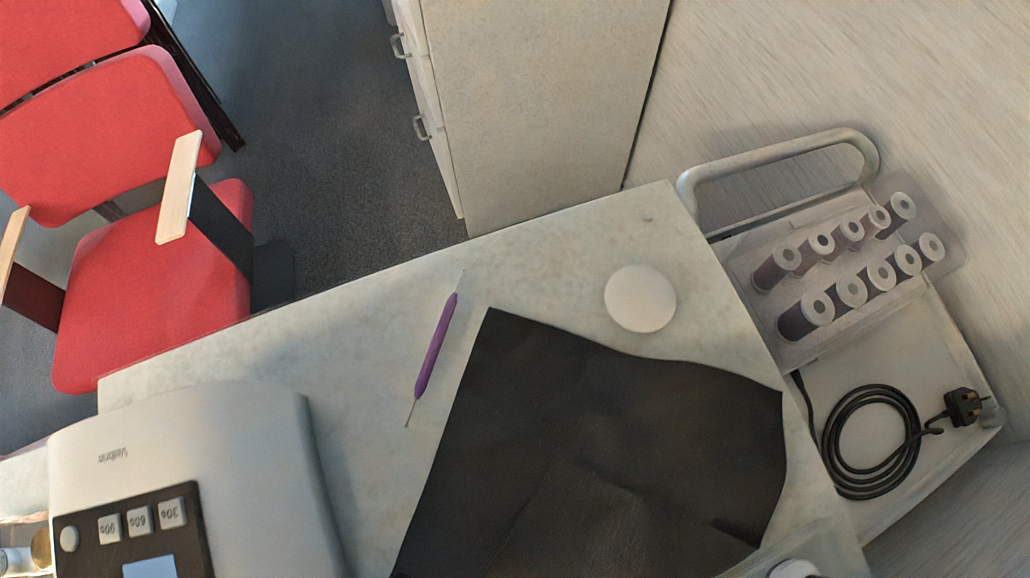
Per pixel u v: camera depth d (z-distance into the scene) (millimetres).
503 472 297
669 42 944
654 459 283
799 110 672
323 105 1683
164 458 212
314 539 244
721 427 291
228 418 236
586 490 282
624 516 269
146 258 932
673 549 259
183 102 788
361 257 1393
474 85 889
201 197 797
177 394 229
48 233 1476
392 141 1587
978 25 344
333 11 1978
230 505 212
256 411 251
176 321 857
